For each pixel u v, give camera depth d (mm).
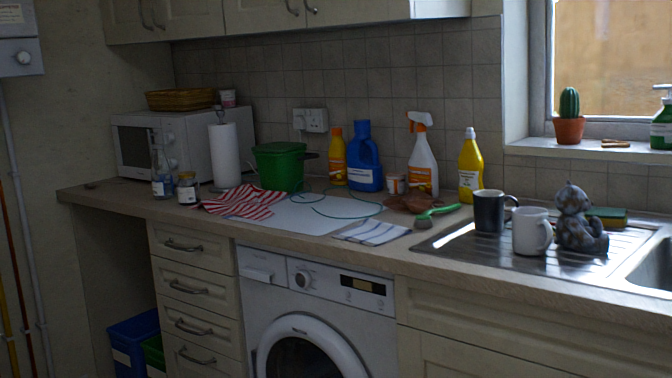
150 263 2857
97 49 2600
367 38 2145
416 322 1526
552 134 1985
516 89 1938
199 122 2366
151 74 2798
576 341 1272
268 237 1750
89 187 2489
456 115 1988
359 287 1641
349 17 1786
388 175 2038
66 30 2497
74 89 2542
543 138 1977
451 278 1384
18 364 2477
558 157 1810
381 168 2118
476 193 1660
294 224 1808
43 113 2458
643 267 1377
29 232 2415
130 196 2316
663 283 1497
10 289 2426
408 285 1517
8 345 2396
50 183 2503
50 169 2498
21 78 2386
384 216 1828
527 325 1336
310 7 1842
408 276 1460
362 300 1645
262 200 2086
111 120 2587
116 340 2657
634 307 1144
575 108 1822
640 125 1815
